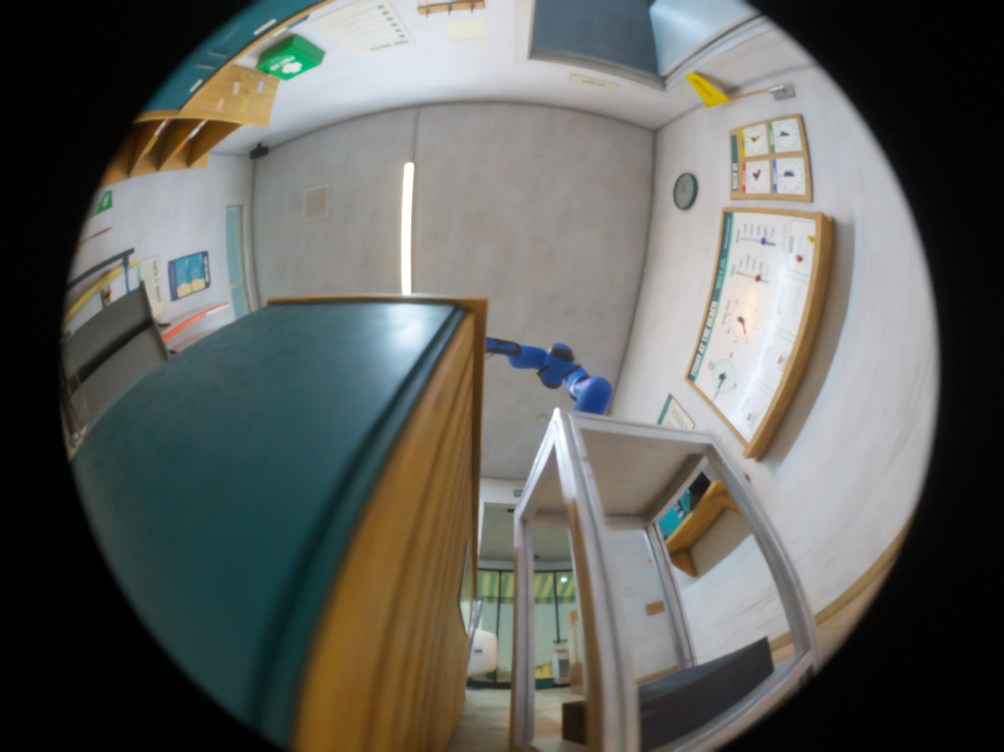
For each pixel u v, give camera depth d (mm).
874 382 255
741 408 1052
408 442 214
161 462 95
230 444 147
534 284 2447
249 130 1066
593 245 2250
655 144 1716
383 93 1329
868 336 286
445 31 661
